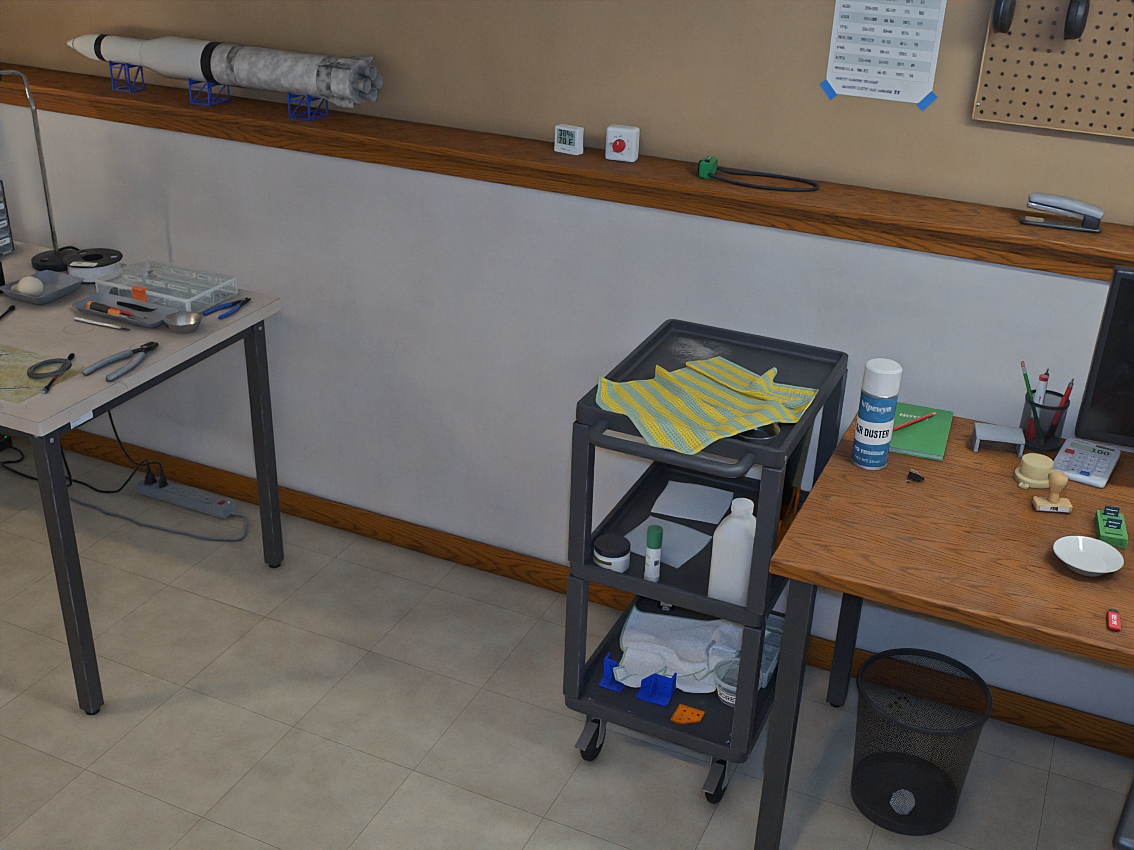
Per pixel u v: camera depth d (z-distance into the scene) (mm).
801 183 2645
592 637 3063
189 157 3183
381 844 2440
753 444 2181
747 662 2364
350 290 3135
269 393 3085
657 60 2715
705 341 2651
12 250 3226
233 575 3257
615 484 3028
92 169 3340
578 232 2796
